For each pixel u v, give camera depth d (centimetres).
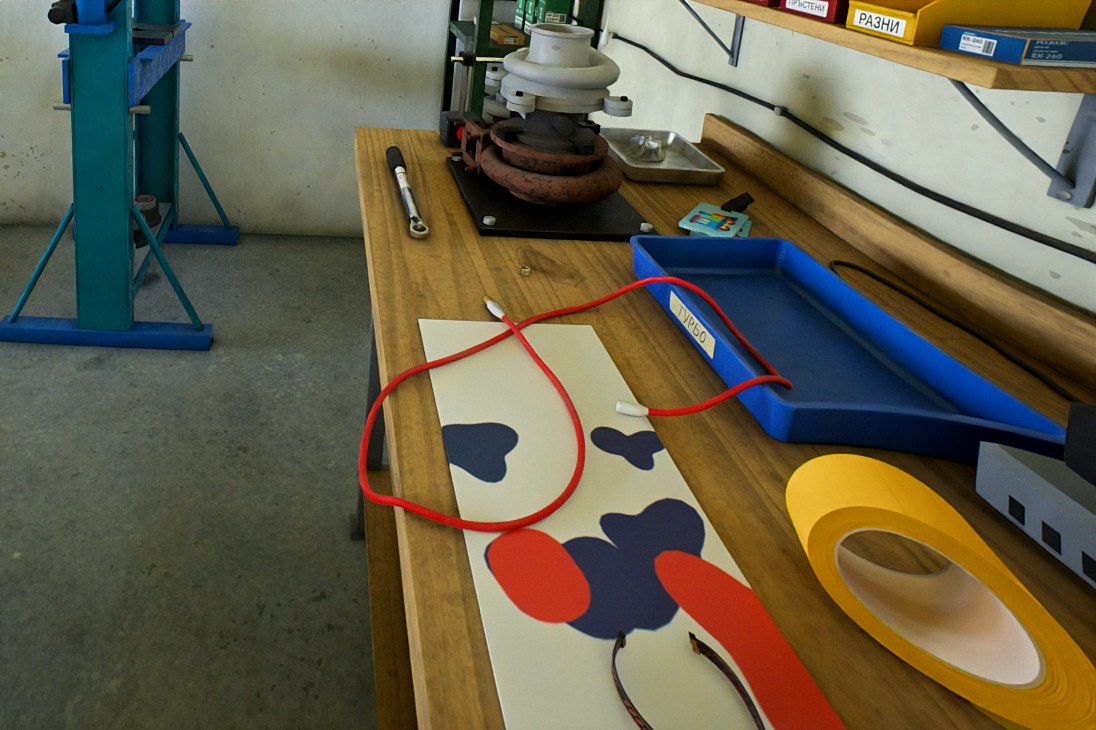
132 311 202.7
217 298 227.9
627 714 37.9
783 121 115.7
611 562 45.8
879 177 93.8
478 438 57.0
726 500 51.4
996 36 64.9
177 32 222.7
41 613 124.1
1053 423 57.7
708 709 38.9
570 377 65.0
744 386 57.5
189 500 150.7
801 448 56.9
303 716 110.8
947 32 69.8
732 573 45.6
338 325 216.6
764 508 50.9
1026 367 70.5
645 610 42.8
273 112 262.1
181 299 200.2
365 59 257.9
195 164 257.3
